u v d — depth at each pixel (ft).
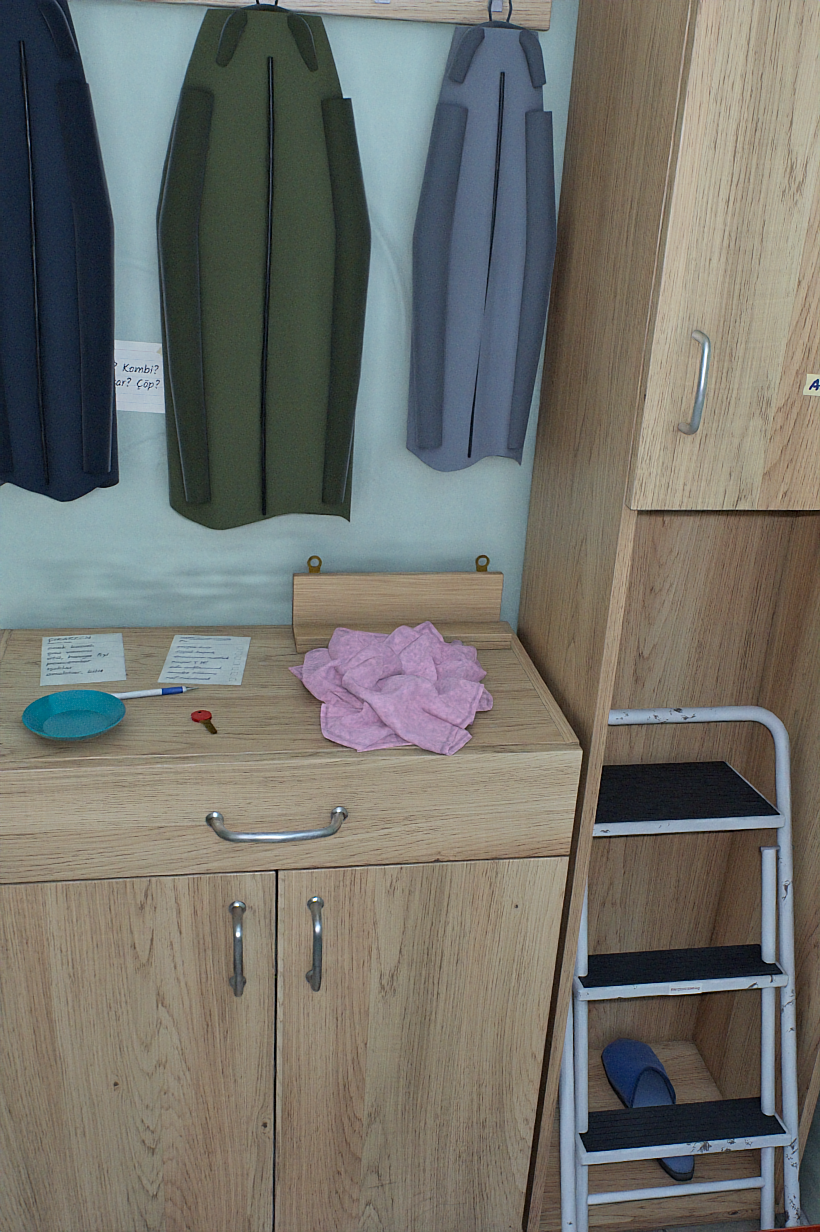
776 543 5.556
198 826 4.271
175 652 5.012
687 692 5.815
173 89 4.425
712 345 3.844
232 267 4.474
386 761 4.288
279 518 5.179
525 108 4.442
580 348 4.543
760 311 3.824
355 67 4.495
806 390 3.959
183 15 4.332
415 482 5.213
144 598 5.229
